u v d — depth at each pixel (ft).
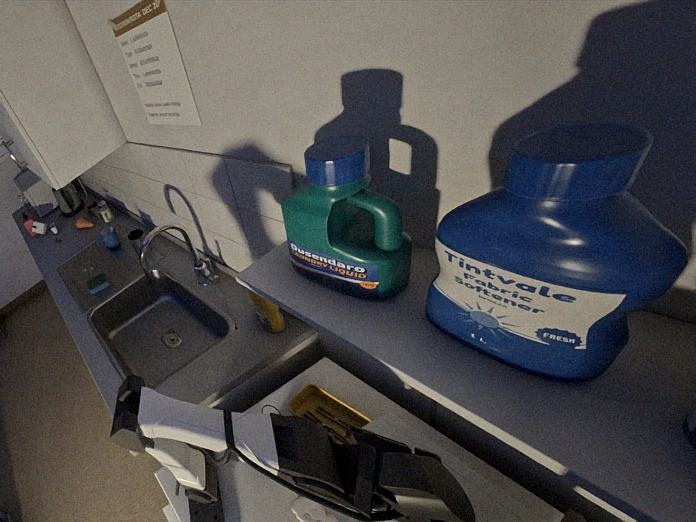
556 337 0.859
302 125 1.563
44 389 6.950
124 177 4.314
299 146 1.652
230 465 2.257
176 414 1.470
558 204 0.717
